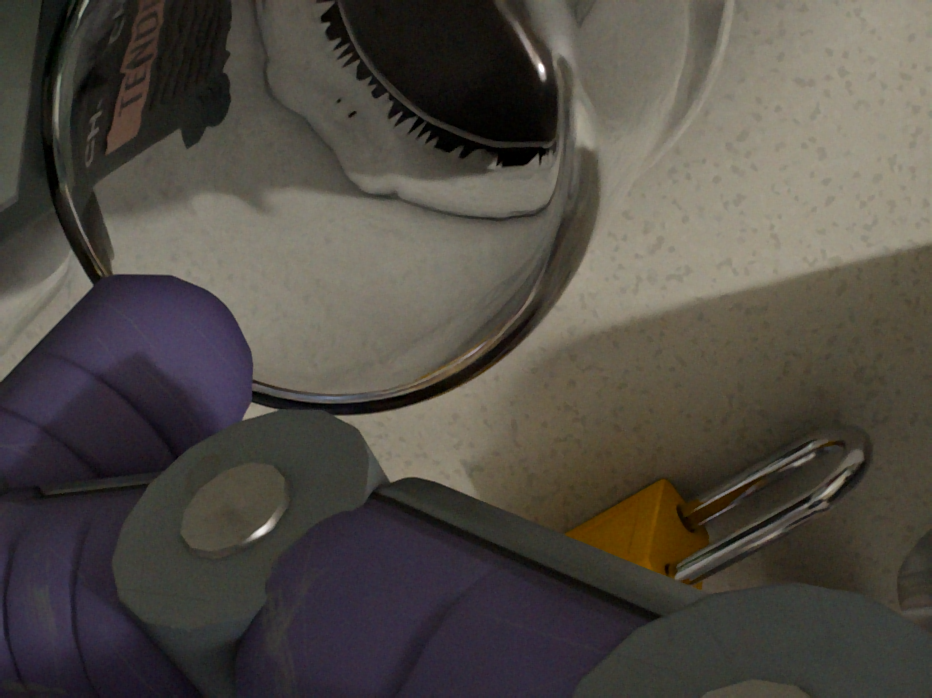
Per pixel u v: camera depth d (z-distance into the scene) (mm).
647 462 310
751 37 264
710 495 301
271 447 90
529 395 309
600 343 300
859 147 268
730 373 296
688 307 292
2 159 201
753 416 300
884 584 311
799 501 269
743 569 317
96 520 93
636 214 285
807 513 268
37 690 91
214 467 91
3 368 338
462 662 69
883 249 277
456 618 71
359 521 81
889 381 289
